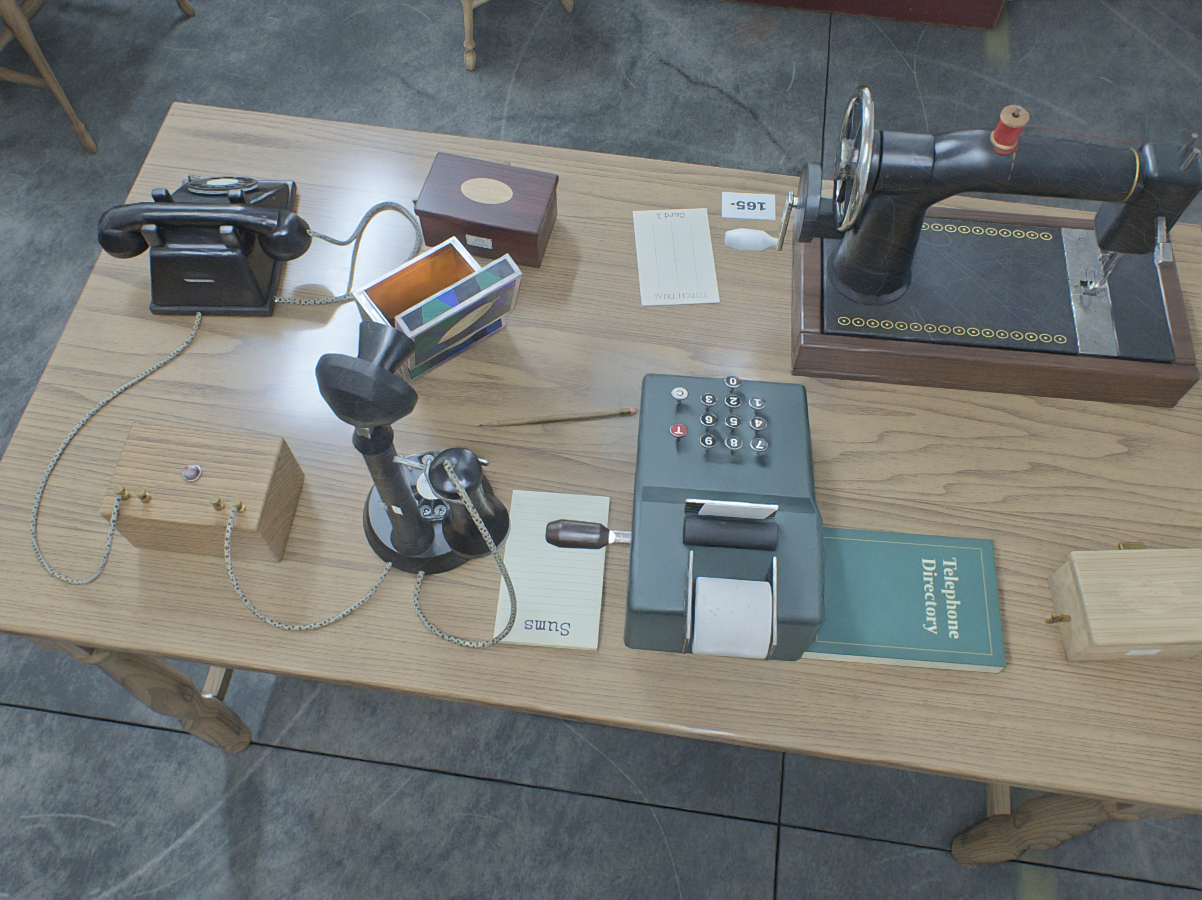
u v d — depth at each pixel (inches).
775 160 90.35
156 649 38.46
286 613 39.17
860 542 39.98
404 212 48.32
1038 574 40.39
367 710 67.14
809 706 37.80
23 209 86.46
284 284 46.46
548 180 45.84
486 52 96.17
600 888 62.29
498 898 61.94
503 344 45.11
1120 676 38.51
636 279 46.89
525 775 65.35
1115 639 36.20
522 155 50.35
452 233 45.98
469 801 64.55
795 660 37.81
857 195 36.65
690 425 39.46
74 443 42.48
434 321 38.53
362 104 92.78
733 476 37.81
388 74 94.62
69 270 83.54
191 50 95.70
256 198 45.23
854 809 64.68
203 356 44.58
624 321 45.78
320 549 40.43
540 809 64.39
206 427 42.93
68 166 88.78
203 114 51.31
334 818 63.95
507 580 34.91
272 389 43.85
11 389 78.17
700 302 46.28
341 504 41.36
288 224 43.44
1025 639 39.13
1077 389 43.45
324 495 41.53
